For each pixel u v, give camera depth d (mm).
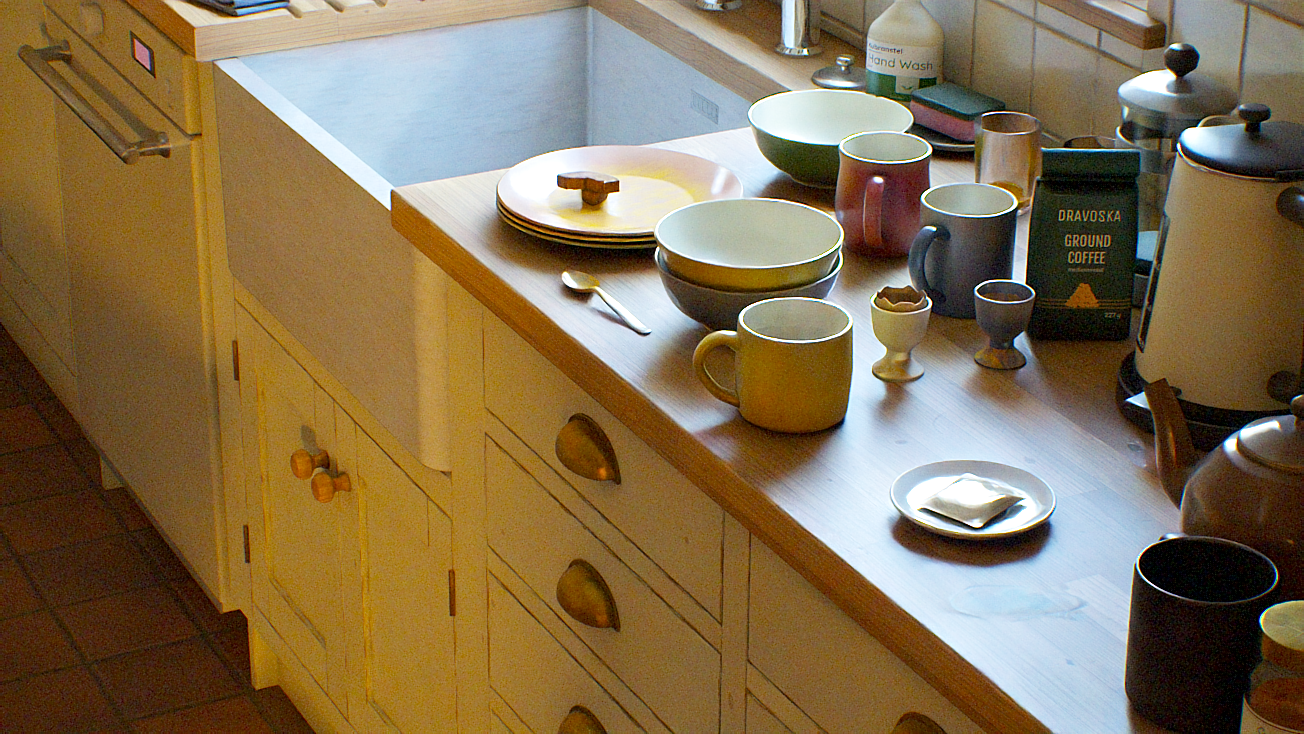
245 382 3259
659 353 2266
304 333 2980
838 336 2104
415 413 2720
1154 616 1719
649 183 2567
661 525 2299
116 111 3496
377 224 2709
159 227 3420
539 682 2607
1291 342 2084
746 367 2120
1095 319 2284
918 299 2225
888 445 2114
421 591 2875
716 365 2245
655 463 2287
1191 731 1738
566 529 2480
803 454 2099
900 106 2648
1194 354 2100
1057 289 2272
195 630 3668
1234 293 2072
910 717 1978
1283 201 2037
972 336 2302
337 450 3006
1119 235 2252
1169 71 2336
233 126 3057
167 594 3756
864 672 2032
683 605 2290
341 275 2835
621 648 2420
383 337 2759
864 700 2040
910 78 2795
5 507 3983
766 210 2358
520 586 2605
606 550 2410
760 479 2060
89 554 3857
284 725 3456
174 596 3751
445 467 2722
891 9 2789
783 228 2354
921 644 1868
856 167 2420
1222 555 1775
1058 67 2670
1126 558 1953
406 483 2831
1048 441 2123
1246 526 1810
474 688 2765
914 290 2226
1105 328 2287
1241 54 2421
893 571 1933
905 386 2211
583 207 2510
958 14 2809
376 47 3169
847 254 2463
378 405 2813
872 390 2204
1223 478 1834
